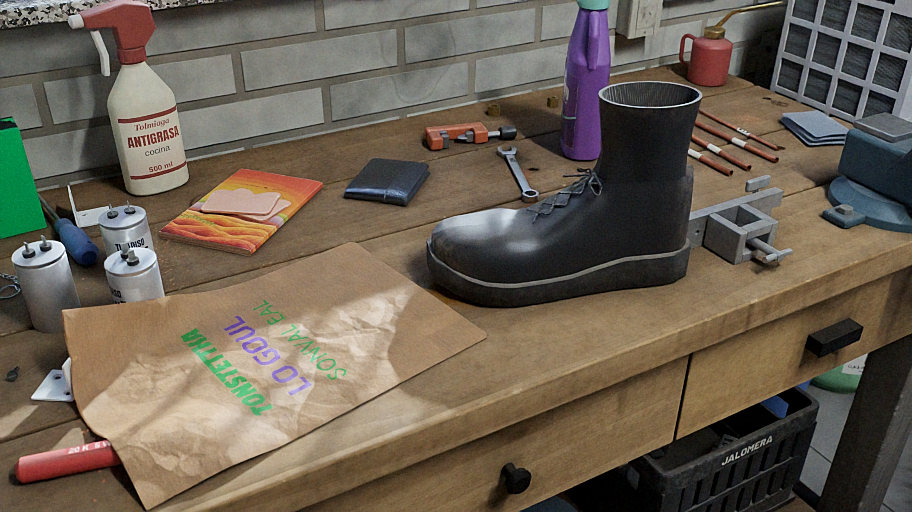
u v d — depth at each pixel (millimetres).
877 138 1093
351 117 1372
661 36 1628
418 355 850
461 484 866
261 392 800
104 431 740
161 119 1106
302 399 792
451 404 790
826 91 1552
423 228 1076
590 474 979
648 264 943
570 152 1248
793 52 1595
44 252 854
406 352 855
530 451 899
